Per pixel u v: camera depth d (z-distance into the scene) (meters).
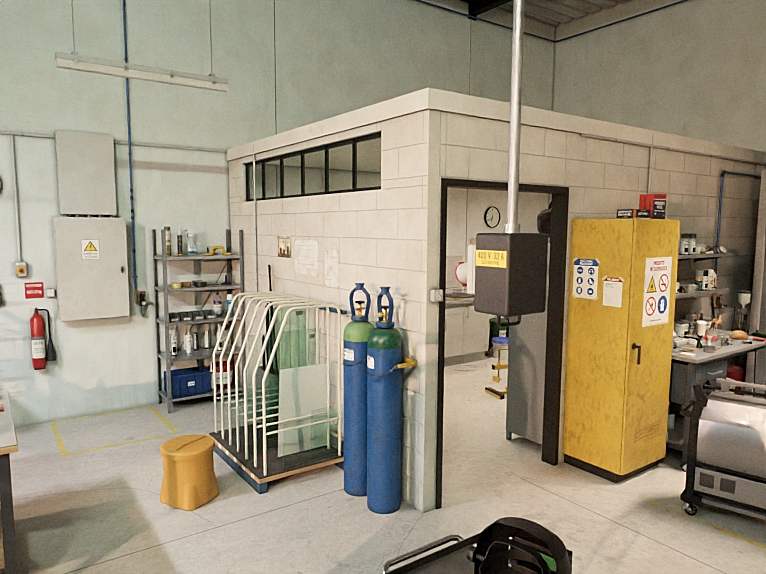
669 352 4.352
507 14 8.444
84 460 4.546
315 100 6.752
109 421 5.460
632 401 4.110
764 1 6.693
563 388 4.483
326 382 4.474
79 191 5.310
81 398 5.583
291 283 5.112
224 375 6.089
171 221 5.923
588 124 4.325
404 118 3.642
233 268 6.266
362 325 3.854
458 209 8.237
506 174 3.888
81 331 5.528
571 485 4.146
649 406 4.254
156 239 5.853
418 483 3.750
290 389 4.295
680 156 5.177
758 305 5.560
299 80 6.610
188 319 5.793
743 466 3.517
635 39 8.008
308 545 3.346
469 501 3.895
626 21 8.101
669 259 4.224
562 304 4.357
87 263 5.319
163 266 5.537
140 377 5.887
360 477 3.937
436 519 3.652
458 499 3.923
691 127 7.455
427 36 7.624
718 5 7.103
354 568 3.122
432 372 3.662
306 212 4.803
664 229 4.145
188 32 5.846
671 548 3.334
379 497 3.699
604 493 4.023
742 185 5.945
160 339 5.969
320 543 3.368
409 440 3.799
